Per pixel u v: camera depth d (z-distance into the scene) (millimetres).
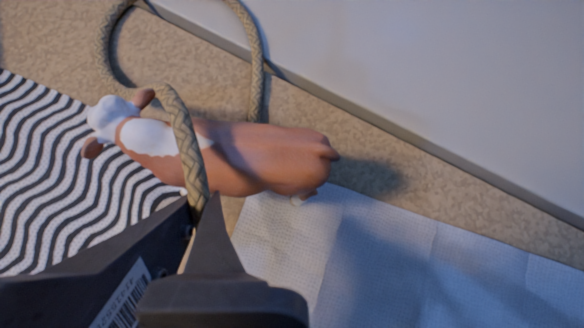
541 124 224
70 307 64
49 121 208
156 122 131
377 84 228
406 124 220
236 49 240
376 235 196
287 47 233
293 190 144
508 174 213
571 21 252
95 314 71
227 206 198
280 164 134
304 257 190
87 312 69
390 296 186
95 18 233
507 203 207
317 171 137
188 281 50
